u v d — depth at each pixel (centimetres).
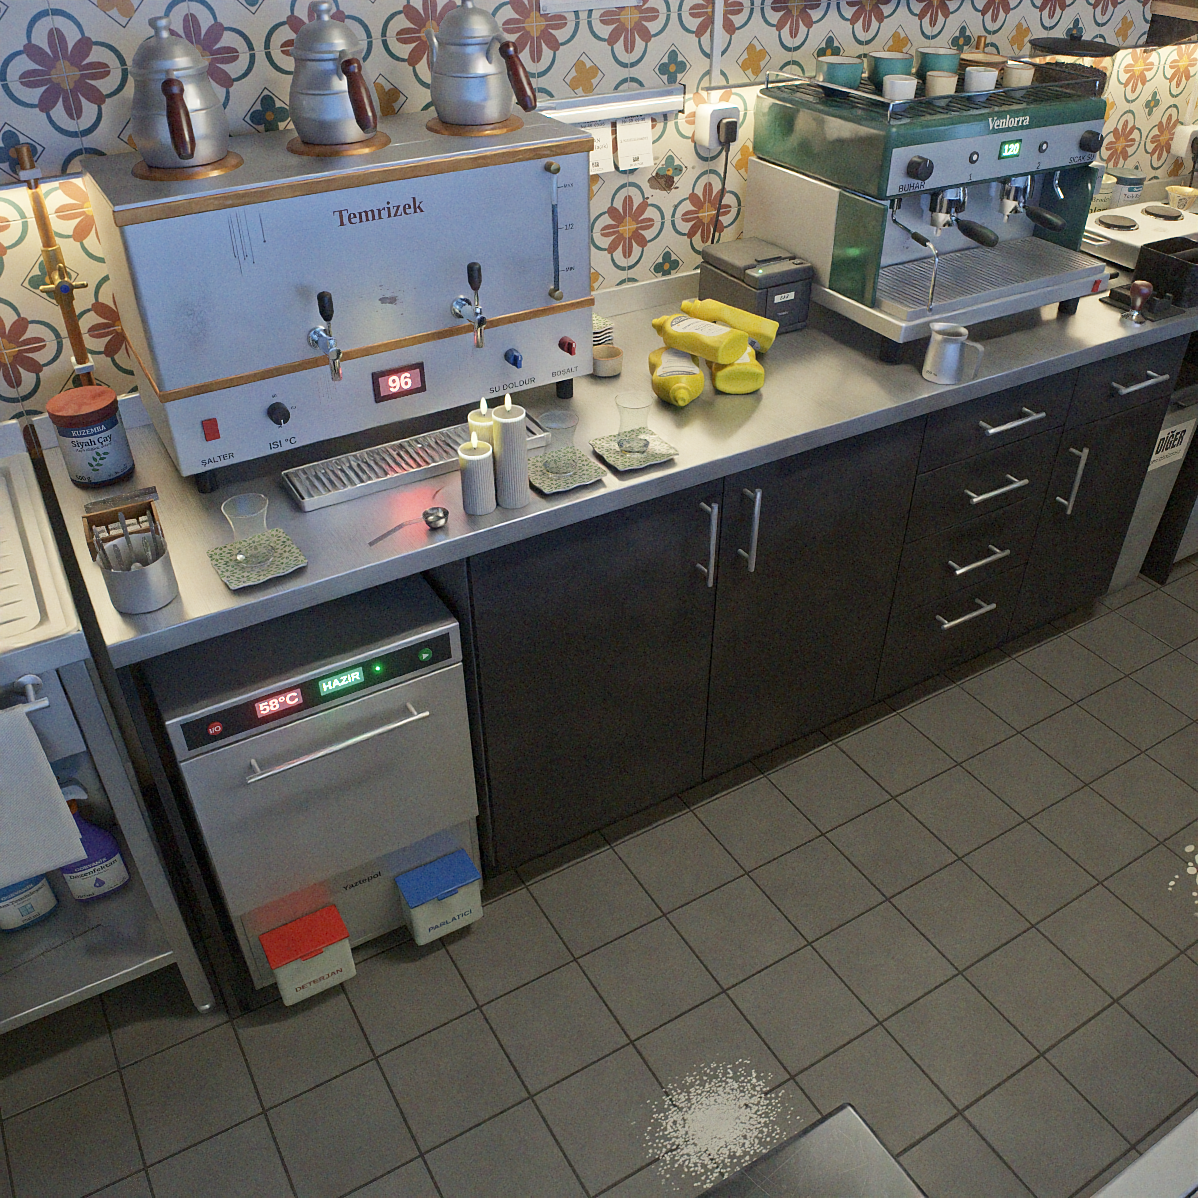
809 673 229.5
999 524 238.5
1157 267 238.5
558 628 183.2
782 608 212.8
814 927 210.8
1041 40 231.5
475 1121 178.7
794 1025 193.3
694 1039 191.2
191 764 159.4
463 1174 171.3
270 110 174.7
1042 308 235.8
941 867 222.8
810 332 223.3
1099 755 249.2
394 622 172.5
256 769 163.0
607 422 189.7
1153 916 211.8
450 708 181.3
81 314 175.8
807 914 213.3
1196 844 226.8
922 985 199.8
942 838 229.1
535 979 201.5
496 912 213.9
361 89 148.9
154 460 179.2
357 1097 182.0
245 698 158.4
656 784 221.3
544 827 209.4
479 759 195.4
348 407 172.5
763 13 212.3
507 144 163.7
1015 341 220.4
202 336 154.3
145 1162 172.0
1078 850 226.0
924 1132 176.6
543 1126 178.0
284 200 150.4
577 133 169.5
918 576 232.2
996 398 214.0
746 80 218.4
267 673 162.2
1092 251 261.6
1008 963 203.5
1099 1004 195.8
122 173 152.9
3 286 167.2
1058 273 218.8
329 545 157.9
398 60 181.1
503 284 175.5
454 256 168.5
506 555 168.9
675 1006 196.7
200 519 163.9
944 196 206.3
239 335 157.1
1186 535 302.7
